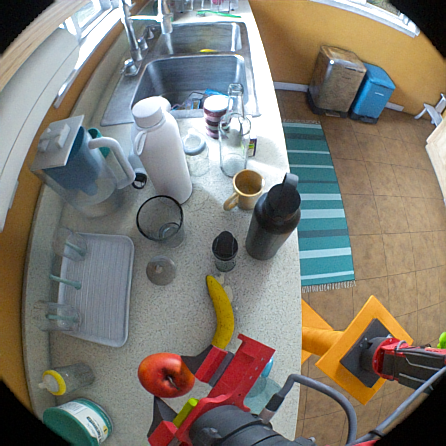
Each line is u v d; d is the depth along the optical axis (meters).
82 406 0.358
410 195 1.609
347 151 1.752
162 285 0.526
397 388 1.055
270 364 0.360
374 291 1.355
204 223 0.577
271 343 0.475
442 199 1.595
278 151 0.649
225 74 0.926
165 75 0.919
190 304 0.510
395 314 1.281
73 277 0.524
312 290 1.383
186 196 0.577
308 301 1.360
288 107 1.921
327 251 1.464
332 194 1.608
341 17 1.184
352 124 1.867
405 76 1.540
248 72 0.783
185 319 0.498
